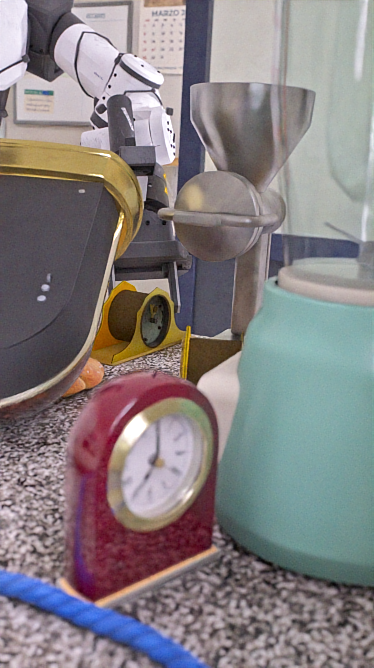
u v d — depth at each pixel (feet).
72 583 1.132
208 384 1.362
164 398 1.114
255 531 1.250
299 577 1.237
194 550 1.248
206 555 1.263
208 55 5.841
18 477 1.564
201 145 5.979
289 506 1.207
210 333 6.342
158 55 7.254
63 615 1.074
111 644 1.039
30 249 1.893
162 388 1.106
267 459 1.238
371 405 1.152
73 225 1.977
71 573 1.130
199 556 1.259
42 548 1.285
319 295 1.220
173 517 1.180
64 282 1.807
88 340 1.841
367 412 1.154
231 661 1.016
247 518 1.266
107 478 1.065
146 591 1.167
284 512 1.212
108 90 3.760
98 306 1.934
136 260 2.800
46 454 1.694
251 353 1.307
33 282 1.801
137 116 3.326
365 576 1.179
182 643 1.049
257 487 1.252
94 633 1.061
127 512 1.100
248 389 1.299
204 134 2.486
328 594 1.191
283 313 1.253
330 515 1.176
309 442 1.188
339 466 1.169
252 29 6.839
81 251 1.898
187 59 5.864
